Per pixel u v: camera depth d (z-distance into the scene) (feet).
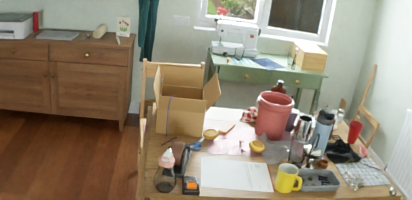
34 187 7.448
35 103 9.682
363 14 10.610
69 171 8.243
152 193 4.267
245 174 4.864
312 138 5.254
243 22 10.809
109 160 8.944
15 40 8.774
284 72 9.566
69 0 9.862
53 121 10.311
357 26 10.778
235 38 10.747
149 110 6.487
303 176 4.935
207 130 5.633
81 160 8.743
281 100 6.003
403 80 8.924
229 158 5.198
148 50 10.614
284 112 5.587
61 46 9.029
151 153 5.062
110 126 10.540
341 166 5.279
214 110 6.624
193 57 10.918
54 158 8.618
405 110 8.750
